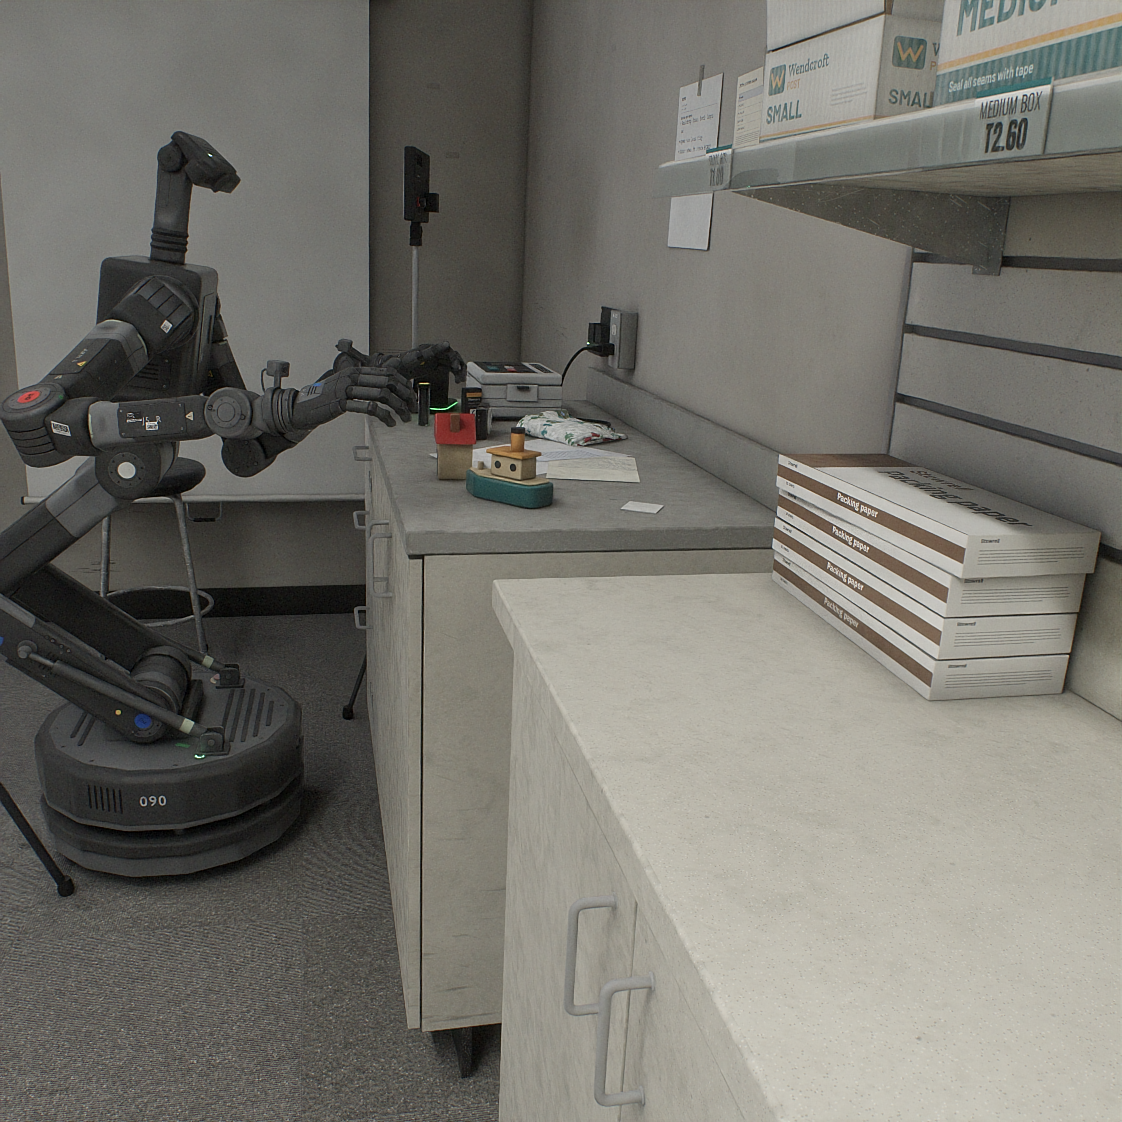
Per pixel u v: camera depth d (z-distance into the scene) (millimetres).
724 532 1425
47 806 2080
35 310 3026
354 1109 1524
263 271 3133
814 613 1092
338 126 3065
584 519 1428
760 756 773
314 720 2766
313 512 3450
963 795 728
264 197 3076
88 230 2997
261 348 3195
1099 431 876
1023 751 798
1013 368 984
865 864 639
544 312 3080
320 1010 1721
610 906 787
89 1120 1475
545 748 1027
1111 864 648
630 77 2206
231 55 2950
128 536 3342
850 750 789
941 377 1100
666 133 1991
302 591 3513
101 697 1988
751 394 1632
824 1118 445
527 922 1139
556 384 2201
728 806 701
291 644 3274
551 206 2962
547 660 935
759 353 1599
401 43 3108
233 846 2048
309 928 1927
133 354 1646
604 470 1749
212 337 2145
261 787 2068
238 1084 1557
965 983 534
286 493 3336
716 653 970
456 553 1352
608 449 1938
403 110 3163
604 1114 834
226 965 1816
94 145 2938
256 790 2058
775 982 530
